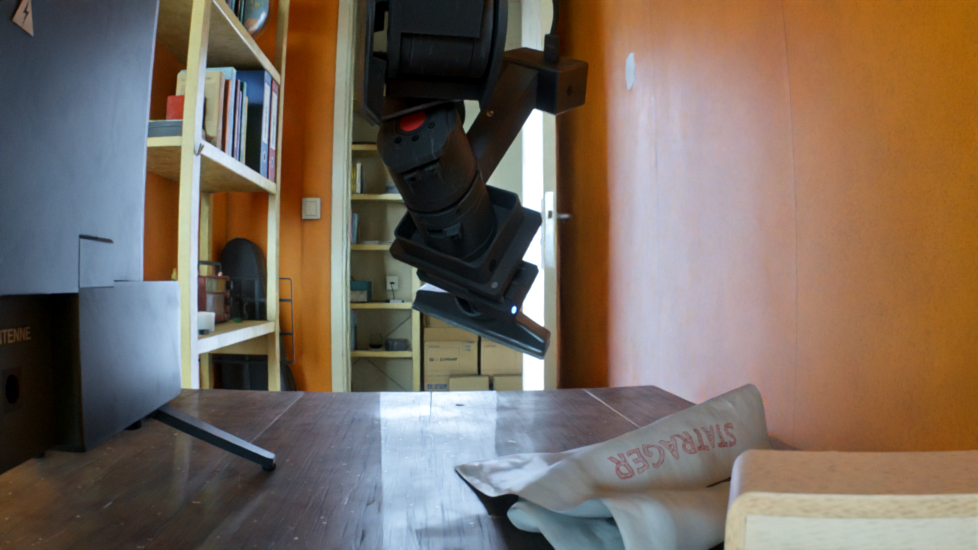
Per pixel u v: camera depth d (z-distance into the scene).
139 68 0.334
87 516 0.270
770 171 0.696
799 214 0.628
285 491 0.346
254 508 0.314
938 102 0.393
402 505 0.334
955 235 0.381
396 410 0.592
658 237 1.163
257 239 2.537
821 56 0.566
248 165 1.874
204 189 1.985
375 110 0.349
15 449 0.178
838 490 0.122
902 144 0.444
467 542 0.285
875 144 0.483
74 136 0.210
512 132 0.451
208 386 2.020
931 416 0.403
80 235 0.220
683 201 1.017
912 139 0.430
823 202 0.577
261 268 2.423
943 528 0.108
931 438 0.400
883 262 0.475
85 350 0.223
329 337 2.561
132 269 0.337
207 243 2.033
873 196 0.489
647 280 1.239
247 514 0.305
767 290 0.708
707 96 0.894
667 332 1.105
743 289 0.778
